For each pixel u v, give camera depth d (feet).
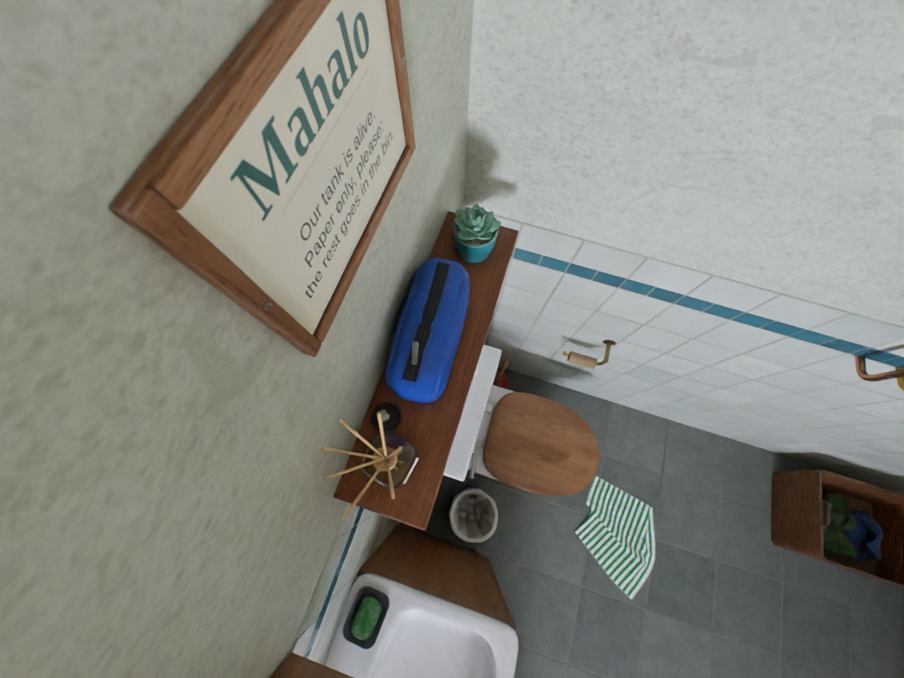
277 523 1.220
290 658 1.795
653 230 2.448
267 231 0.693
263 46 0.543
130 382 0.545
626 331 3.836
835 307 2.577
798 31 1.340
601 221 2.521
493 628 2.924
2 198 0.355
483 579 4.069
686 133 1.800
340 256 1.016
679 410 5.638
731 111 1.649
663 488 5.877
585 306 3.622
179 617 0.843
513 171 2.359
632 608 5.309
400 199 1.431
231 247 0.618
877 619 5.320
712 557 5.554
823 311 2.629
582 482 4.486
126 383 0.540
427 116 1.445
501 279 2.158
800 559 5.567
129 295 0.505
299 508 1.374
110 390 0.519
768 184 1.907
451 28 1.410
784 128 1.645
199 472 0.758
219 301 0.670
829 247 2.142
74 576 0.552
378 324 1.639
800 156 1.733
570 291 3.453
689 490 5.874
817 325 2.800
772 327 2.988
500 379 6.055
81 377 0.476
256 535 1.097
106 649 0.657
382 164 1.101
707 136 1.782
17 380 0.410
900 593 5.439
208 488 0.804
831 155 1.687
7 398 0.406
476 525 5.280
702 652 5.145
